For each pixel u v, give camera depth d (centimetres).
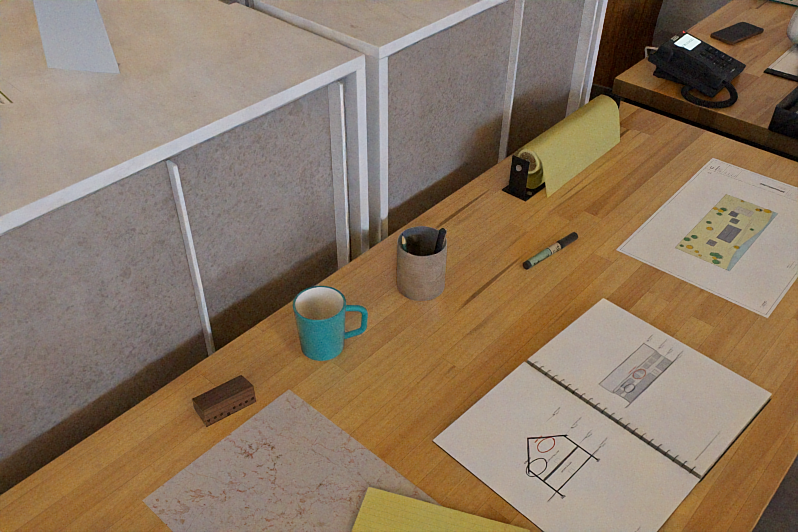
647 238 145.9
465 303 131.5
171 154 106.4
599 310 128.4
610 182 160.9
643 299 132.6
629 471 104.3
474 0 146.5
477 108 163.5
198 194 116.9
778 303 132.0
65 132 106.9
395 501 100.5
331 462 106.0
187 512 99.9
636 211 152.9
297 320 116.3
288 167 129.6
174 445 108.2
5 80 118.7
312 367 119.7
